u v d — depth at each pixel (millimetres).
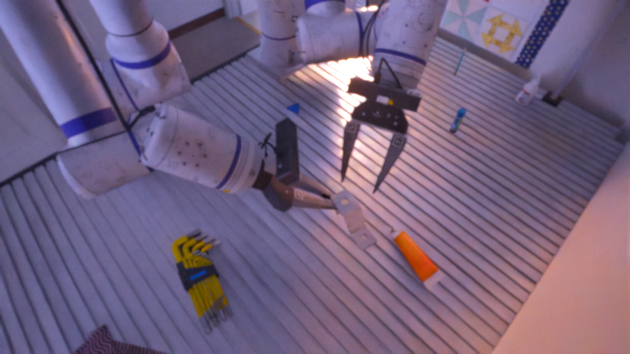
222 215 974
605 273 539
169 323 791
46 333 778
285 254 891
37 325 788
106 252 897
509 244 901
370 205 976
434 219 952
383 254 889
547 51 1255
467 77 1310
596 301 496
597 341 416
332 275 869
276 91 1268
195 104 1231
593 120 1172
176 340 770
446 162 1066
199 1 2827
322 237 919
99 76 512
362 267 881
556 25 1183
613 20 969
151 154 469
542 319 633
